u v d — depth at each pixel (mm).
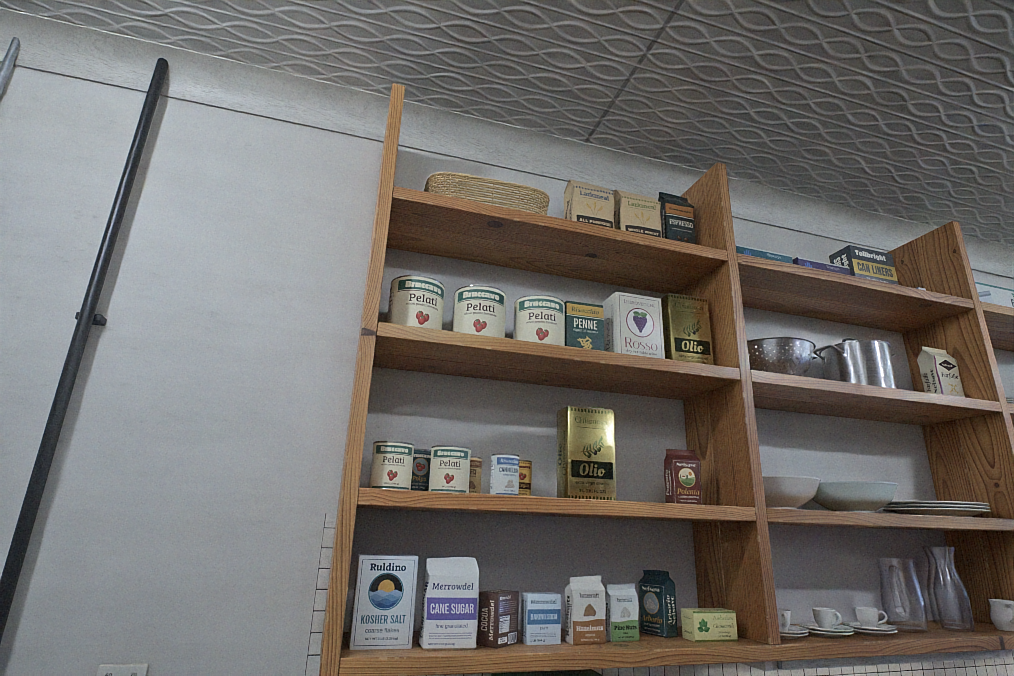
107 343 1496
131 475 1419
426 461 1504
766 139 2011
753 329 2169
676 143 2049
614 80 1773
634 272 1931
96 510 1375
